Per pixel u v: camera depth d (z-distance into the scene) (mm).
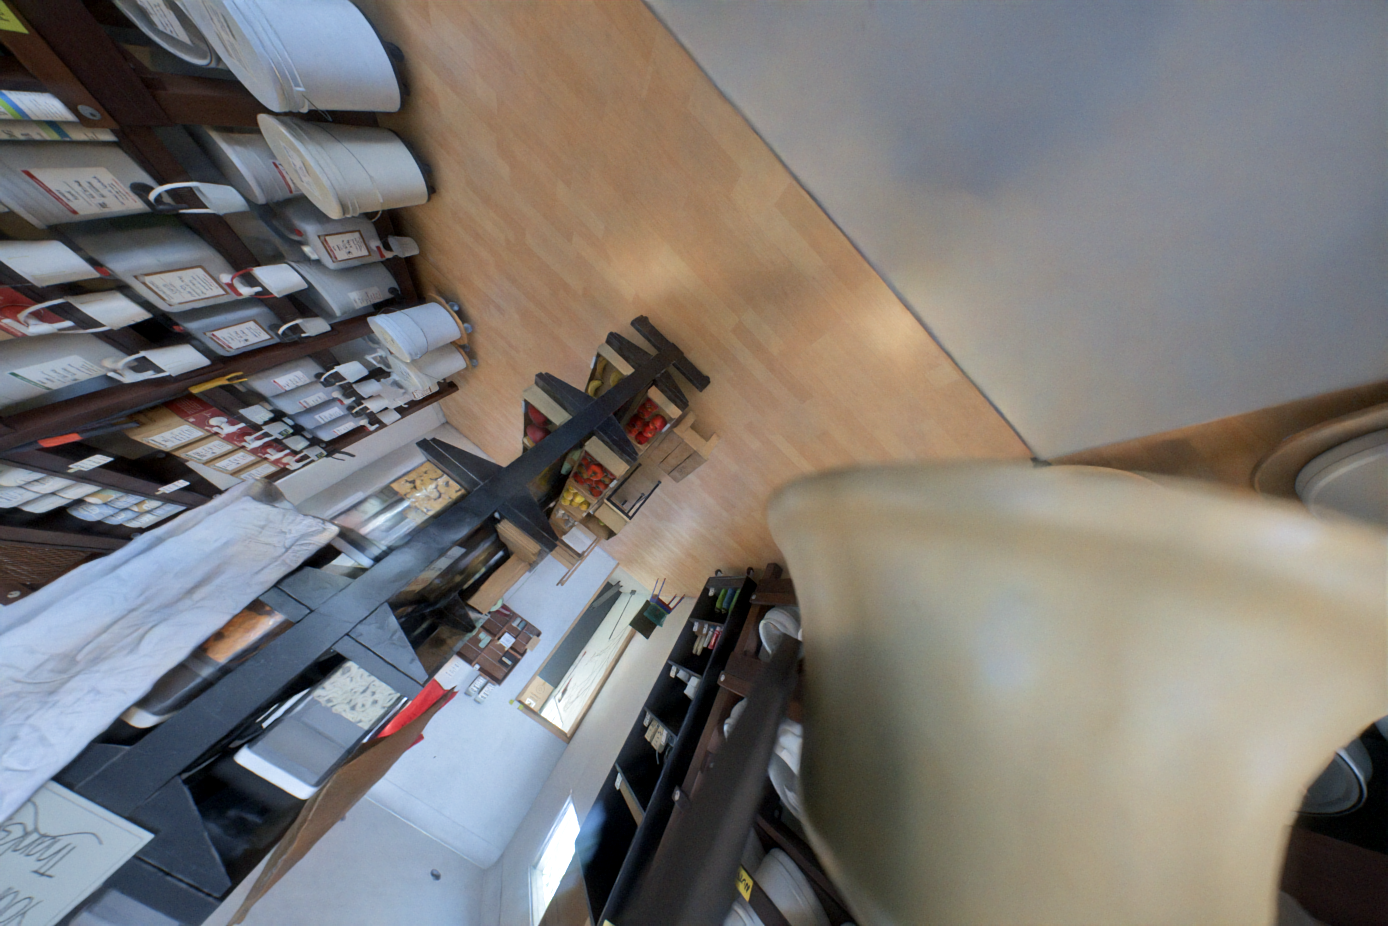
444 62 1053
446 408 4027
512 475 816
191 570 455
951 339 156
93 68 862
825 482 50
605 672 4327
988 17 97
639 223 1079
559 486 1642
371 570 616
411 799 3020
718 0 122
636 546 3783
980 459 1021
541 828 2982
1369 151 83
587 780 2974
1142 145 98
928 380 945
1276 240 98
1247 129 89
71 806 397
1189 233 104
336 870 2199
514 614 3987
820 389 1147
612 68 833
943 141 117
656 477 2293
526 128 1060
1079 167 107
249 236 1696
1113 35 90
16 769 384
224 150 1134
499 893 2759
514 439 3431
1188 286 111
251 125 1133
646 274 1199
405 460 4055
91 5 997
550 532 811
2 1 731
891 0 104
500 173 1233
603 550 4860
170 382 1485
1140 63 91
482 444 4324
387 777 3005
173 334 1529
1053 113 102
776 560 2200
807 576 58
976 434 977
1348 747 560
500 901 2681
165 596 442
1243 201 96
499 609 3774
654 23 737
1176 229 105
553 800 3162
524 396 970
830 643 50
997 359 152
